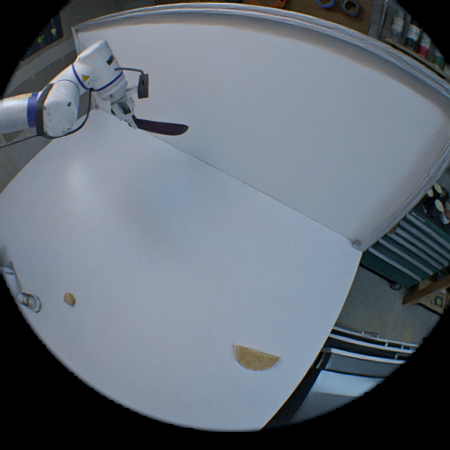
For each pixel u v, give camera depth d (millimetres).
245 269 720
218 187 934
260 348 546
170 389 433
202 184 941
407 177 476
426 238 901
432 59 588
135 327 562
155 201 878
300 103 554
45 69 1417
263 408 398
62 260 668
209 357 523
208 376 478
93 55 395
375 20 741
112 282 651
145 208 854
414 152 420
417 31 541
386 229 603
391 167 496
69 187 900
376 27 770
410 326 1143
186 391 435
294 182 775
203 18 506
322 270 715
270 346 550
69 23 1320
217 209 867
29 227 731
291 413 433
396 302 1326
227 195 910
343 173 620
